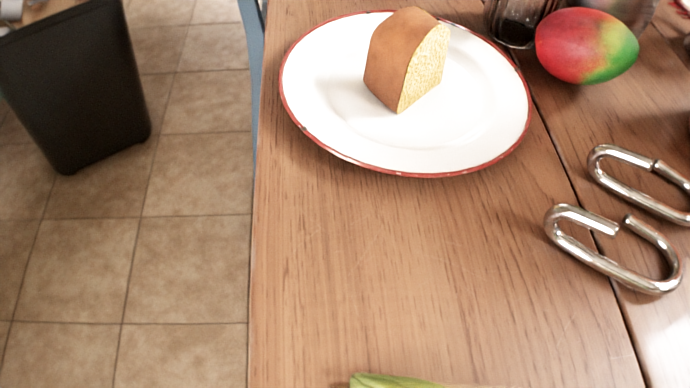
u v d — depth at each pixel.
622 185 0.300
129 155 1.311
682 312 0.254
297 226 0.280
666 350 0.239
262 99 0.345
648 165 0.272
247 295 1.077
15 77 0.938
